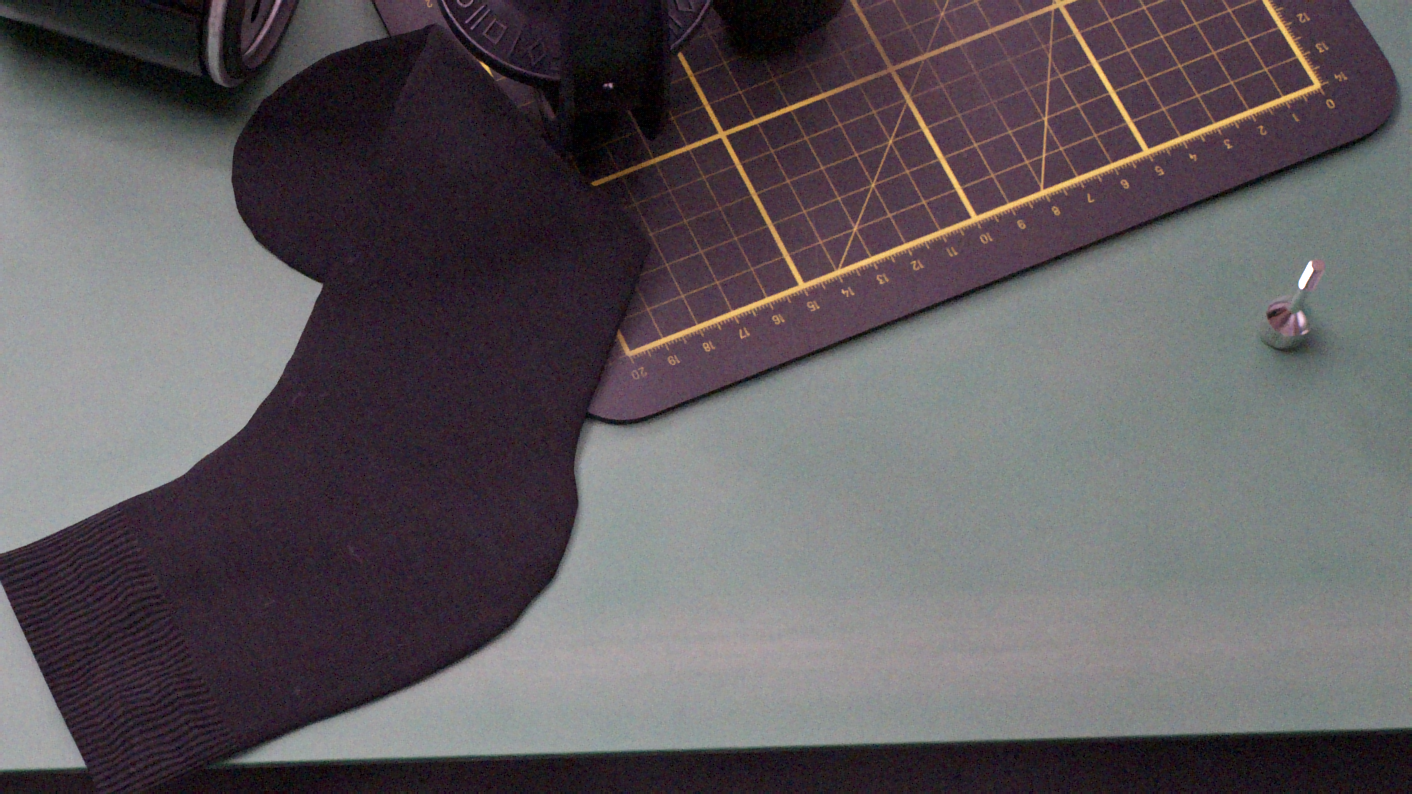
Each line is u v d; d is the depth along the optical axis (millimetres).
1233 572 822
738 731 816
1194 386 843
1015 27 885
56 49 909
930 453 841
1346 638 813
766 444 846
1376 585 818
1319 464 832
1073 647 818
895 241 862
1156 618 819
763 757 879
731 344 854
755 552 834
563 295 858
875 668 819
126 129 897
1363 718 805
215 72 862
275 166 884
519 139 861
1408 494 827
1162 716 809
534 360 855
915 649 821
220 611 836
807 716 816
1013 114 875
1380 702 806
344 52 898
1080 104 874
